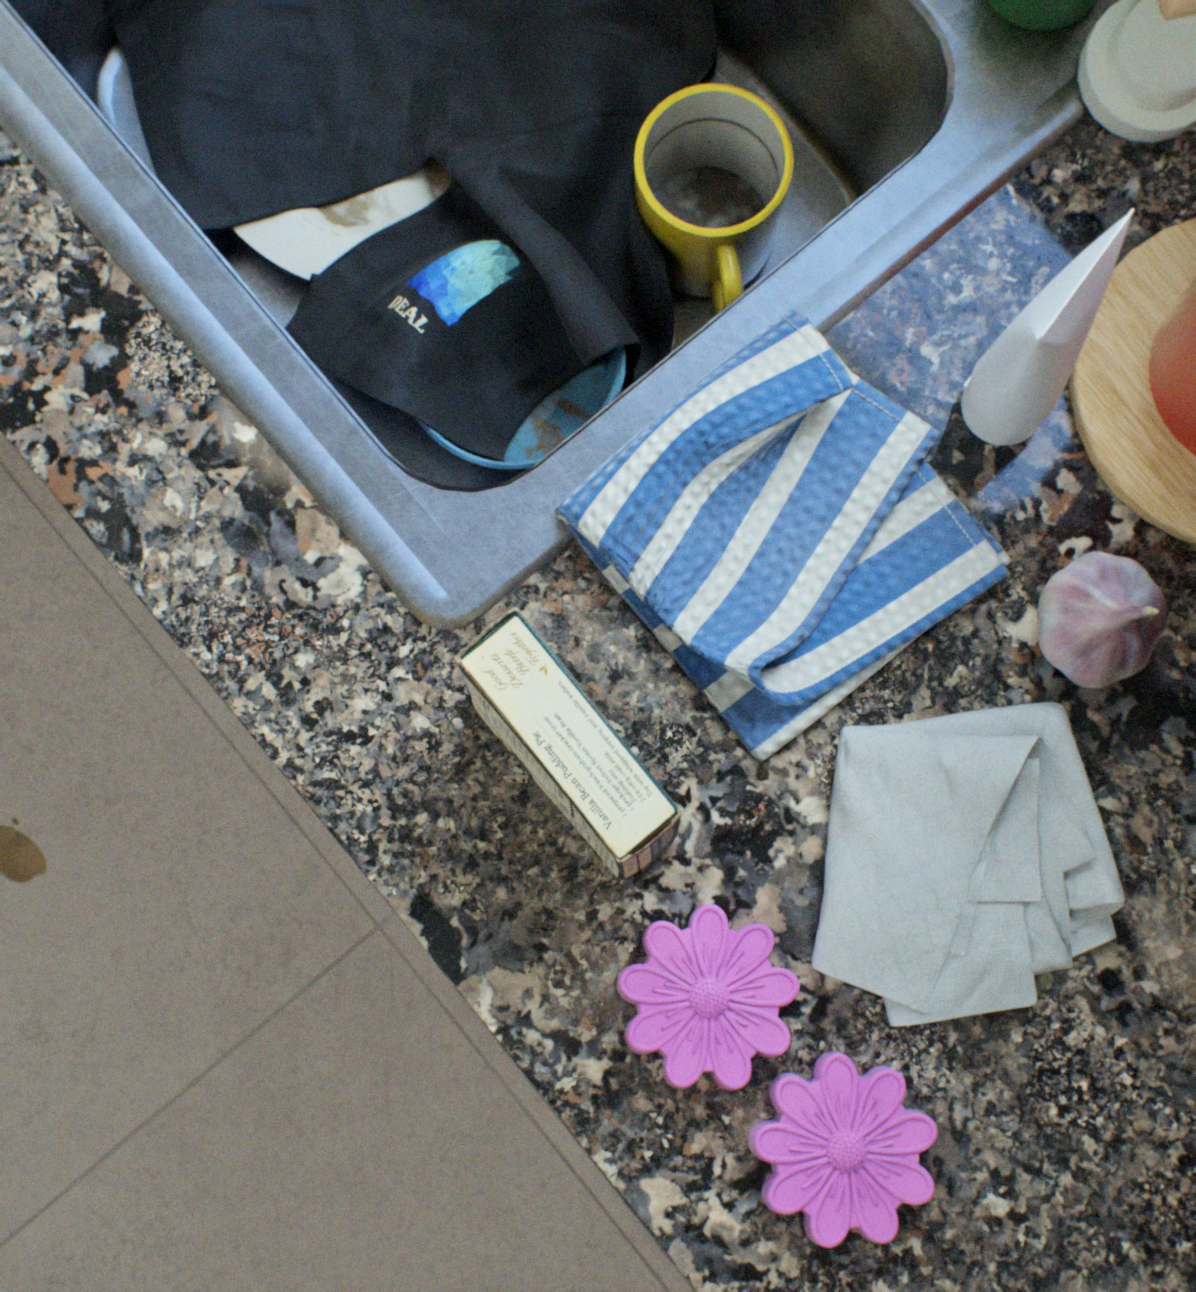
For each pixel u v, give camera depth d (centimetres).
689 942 86.2
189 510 91.8
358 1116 173.6
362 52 113.6
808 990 87.8
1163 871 88.8
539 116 111.7
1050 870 87.4
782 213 112.7
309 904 177.0
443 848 88.9
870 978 86.6
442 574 91.0
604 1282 171.1
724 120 107.0
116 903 176.9
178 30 112.4
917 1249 85.8
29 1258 171.4
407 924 88.2
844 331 93.5
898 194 94.6
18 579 182.4
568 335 104.7
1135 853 89.0
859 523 90.3
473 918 88.3
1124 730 90.0
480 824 89.1
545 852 88.9
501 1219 172.0
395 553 91.0
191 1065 174.3
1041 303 80.7
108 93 113.8
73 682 180.6
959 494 92.1
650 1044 85.4
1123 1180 86.4
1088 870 87.7
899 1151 84.5
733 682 89.8
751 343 91.4
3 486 184.0
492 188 106.9
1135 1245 85.9
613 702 90.2
